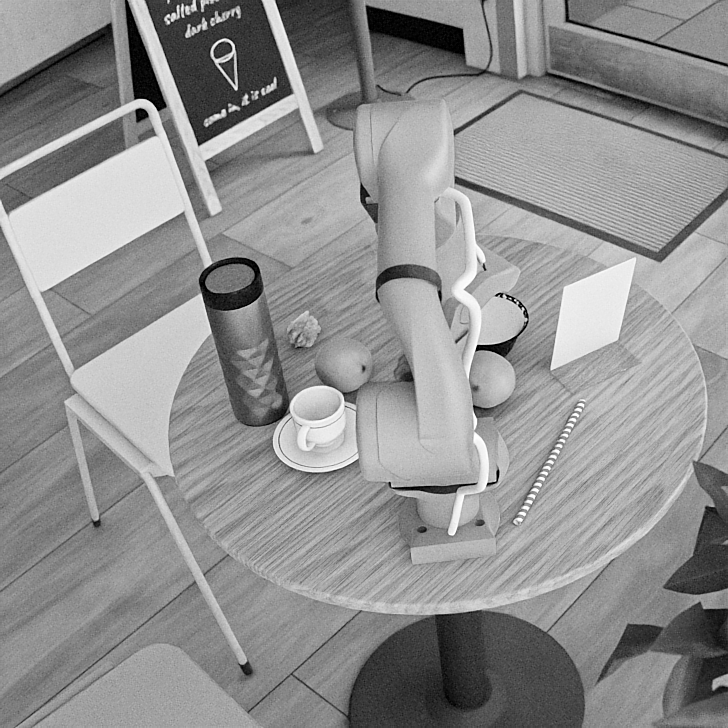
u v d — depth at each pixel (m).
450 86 3.570
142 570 2.099
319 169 3.228
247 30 3.036
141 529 2.185
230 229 3.025
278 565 1.118
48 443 2.419
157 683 1.341
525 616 1.917
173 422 1.308
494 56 3.580
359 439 0.700
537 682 1.779
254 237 2.978
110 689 1.339
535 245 1.508
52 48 4.061
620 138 3.179
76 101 3.862
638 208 2.876
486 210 2.952
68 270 1.819
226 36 2.991
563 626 1.889
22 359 2.676
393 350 1.366
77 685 1.367
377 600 1.069
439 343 0.694
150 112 1.846
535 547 1.098
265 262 2.877
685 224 2.796
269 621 1.973
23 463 2.376
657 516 1.113
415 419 0.696
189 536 2.158
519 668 1.804
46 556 2.151
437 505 1.078
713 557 0.644
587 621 1.890
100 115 3.733
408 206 0.742
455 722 1.718
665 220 2.819
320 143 3.304
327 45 3.956
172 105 2.913
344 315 1.432
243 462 1.241
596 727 1.719
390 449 0.699
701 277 2.621
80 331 2.738
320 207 3.059
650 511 1.115
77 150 3.541
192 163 3.000
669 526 2.034
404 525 1.125
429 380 0.691
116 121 3.674
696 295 2.569
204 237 3.010
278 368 1.258
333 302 1.457
